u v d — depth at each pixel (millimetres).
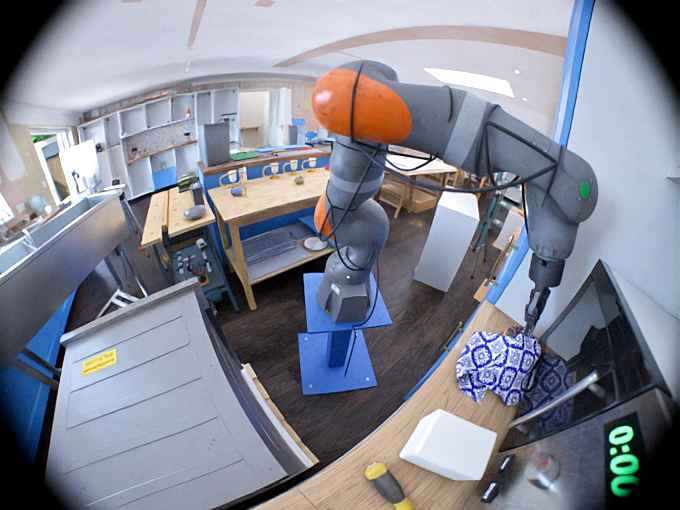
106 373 249
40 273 289
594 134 163
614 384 65
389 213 3124
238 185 1464
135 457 145
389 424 269
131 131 2564
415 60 2110
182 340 400
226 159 1538
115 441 146
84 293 1180
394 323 1543
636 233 137
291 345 1329
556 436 97
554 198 187
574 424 86
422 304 1714
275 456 257
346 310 757
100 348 288
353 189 482
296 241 1855
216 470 194
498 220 3170
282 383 1103
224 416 290
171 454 186
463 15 691
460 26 859
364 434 885
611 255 197
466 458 159
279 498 153
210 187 1448
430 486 169
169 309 464
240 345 1269
